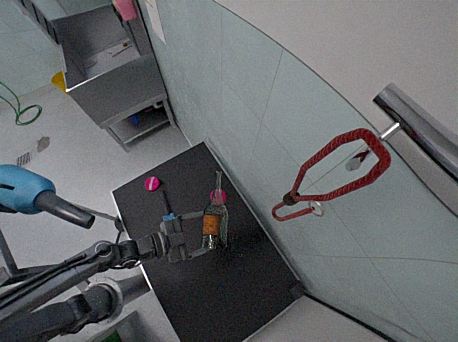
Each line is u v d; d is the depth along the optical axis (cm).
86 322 45.7
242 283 74.0
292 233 64.2
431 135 10.6
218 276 74.8
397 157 19.7
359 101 21.2
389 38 14.7
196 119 106.5
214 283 73.6
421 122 10.9
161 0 57.4
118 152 186.7
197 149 99.3
